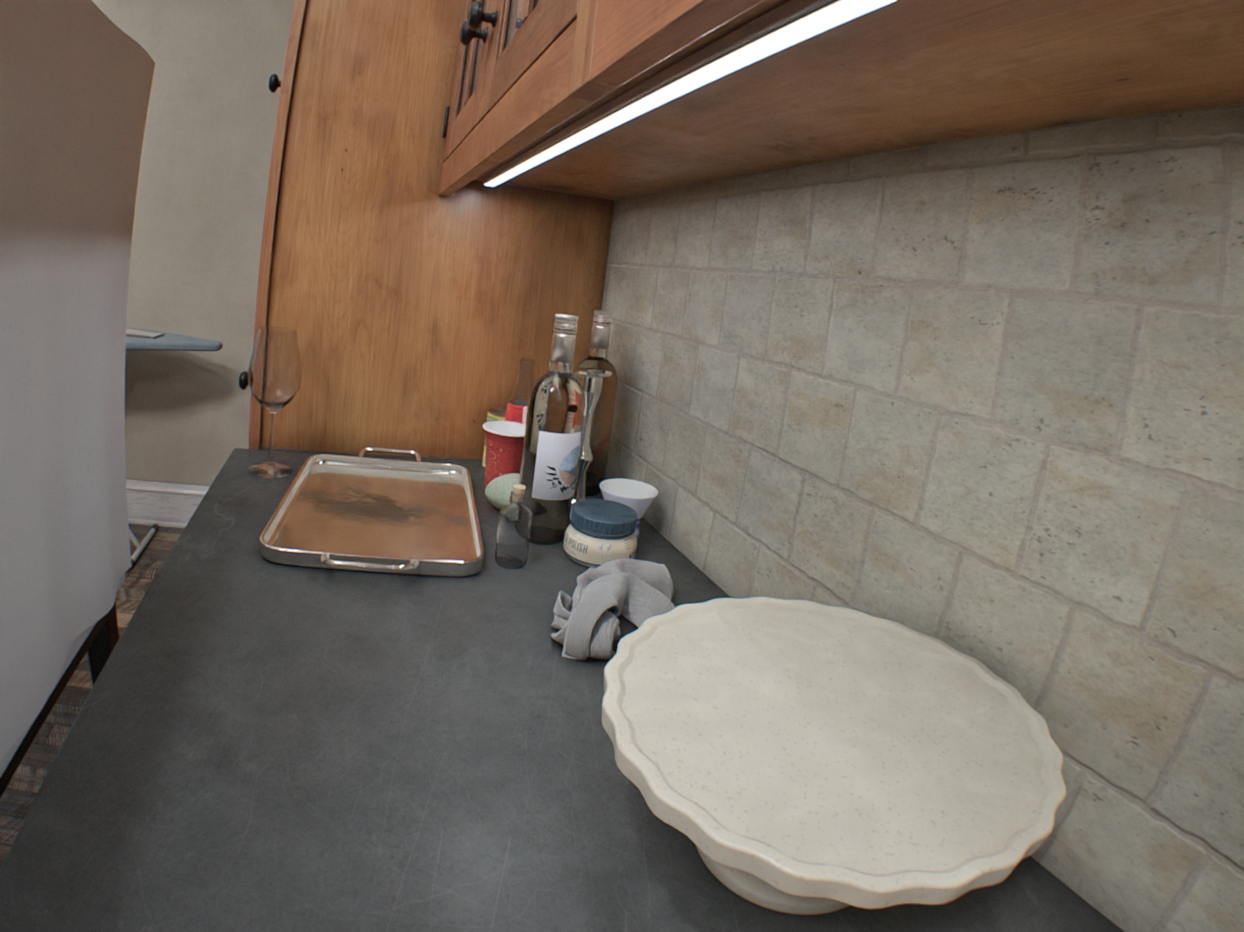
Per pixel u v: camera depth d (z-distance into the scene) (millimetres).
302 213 1034
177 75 2334
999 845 211
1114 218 328
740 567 694
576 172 902
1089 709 294
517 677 518
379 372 1097
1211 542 247
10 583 357
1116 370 322
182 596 555
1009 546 381
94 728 355
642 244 1043
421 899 282
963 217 451
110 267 526
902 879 198
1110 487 316
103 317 519
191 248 2430
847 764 281
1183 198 282
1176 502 272
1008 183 410
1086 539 325
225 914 244
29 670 368
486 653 551
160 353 2435
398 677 496
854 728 312
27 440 390
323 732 412
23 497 383
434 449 1138
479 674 516
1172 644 255
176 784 328
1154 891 206
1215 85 235
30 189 371
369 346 1088
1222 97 243
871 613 496
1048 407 367
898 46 308
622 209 1138
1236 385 247
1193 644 243
